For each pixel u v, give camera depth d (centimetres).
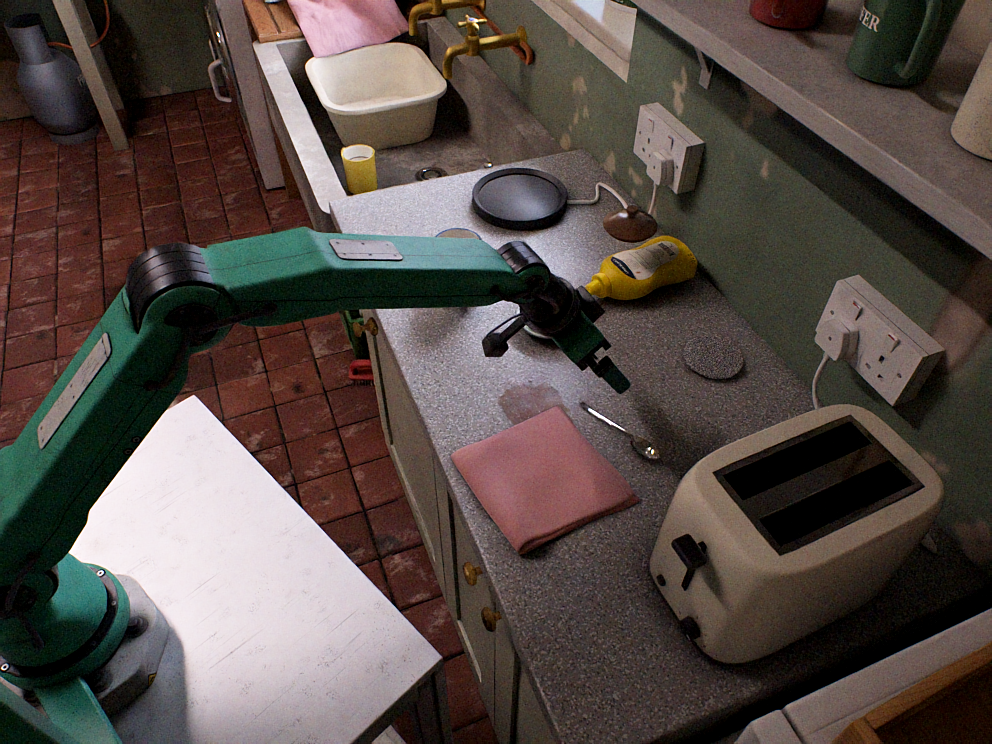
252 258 62.0
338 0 205.7
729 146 110.2
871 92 65.3
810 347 105.5
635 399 105.6
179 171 314.2
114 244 278.5
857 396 99.3
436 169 188.2
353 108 181.3
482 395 105.8
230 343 242.1
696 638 77.6
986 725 54.1
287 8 210.8
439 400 105.1
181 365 60.4
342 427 218.3
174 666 85.8
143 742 80.1
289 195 299.0
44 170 313.9
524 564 87.4
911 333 85.7
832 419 78.5
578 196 141.4
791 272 104.9
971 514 86.9
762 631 72.4
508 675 111.5
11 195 300.5
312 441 214.4
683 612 79.5
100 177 310.9
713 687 77.6
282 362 236.4
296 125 169.1
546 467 96.4
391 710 83.7
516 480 95.0
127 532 98.0
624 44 130.2
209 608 90.7
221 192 303.7
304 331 247.2
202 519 99.5
